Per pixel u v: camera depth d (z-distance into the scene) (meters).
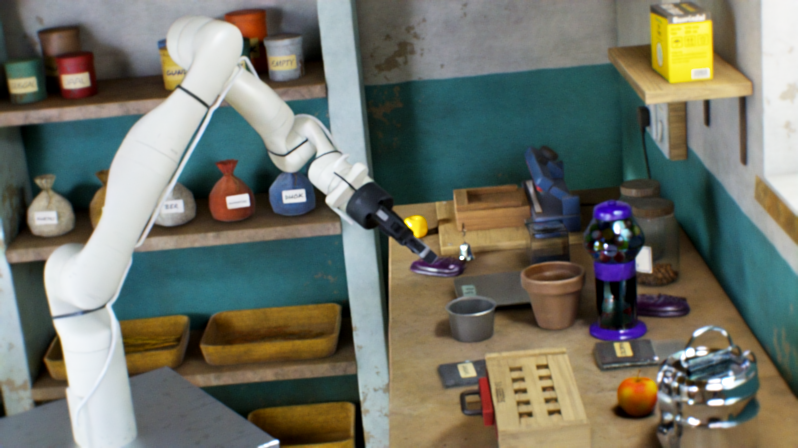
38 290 3.711
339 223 3.423
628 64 2.415
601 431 2.043
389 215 2.321
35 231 3.506
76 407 2.205
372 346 3.542
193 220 3.544
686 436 1.914
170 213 3.475
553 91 3.665
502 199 3.016
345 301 3.838
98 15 3.599
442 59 3.638
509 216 2.956
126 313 3.845
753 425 1.922
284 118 2.387
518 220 2.959
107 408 2.195
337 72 3.331
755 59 2.170
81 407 2.186
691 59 2.230
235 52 2.218
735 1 2.269
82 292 2.116
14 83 3.410
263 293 3.829
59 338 3.738
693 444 1.912
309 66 3.556
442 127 3.692
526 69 3.647
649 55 2.475
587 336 2.395
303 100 3.669
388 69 3.645
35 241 3.491
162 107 2.170
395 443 2.067
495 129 3.695
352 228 3.448
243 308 3.842
